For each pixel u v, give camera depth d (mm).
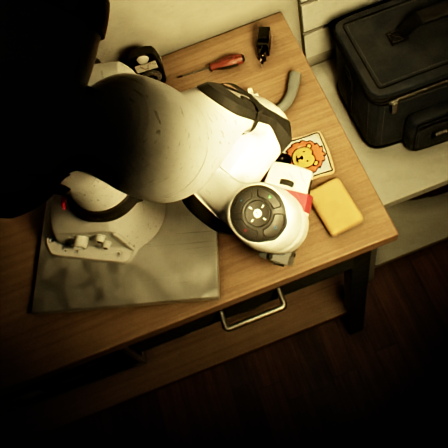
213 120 610
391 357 1625
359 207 1038
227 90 665
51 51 458
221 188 763
